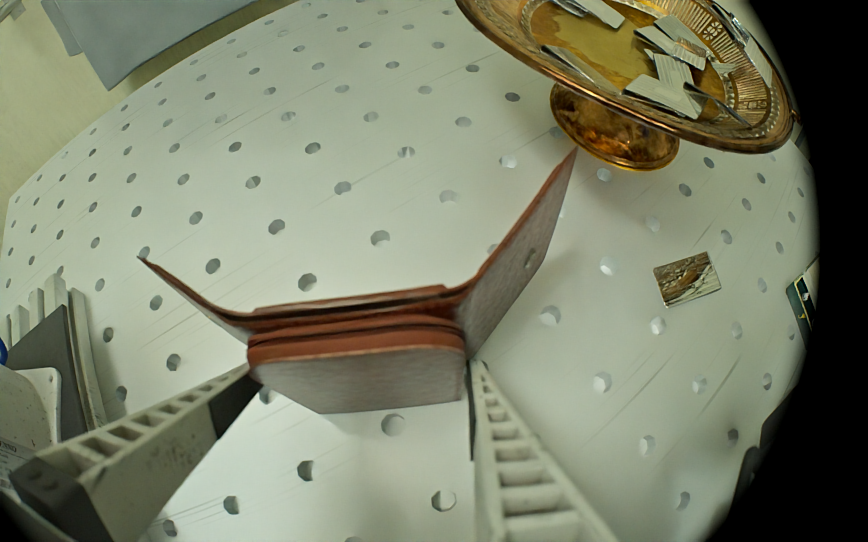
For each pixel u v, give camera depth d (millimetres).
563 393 193
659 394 177
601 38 241
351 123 322
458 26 377
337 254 263
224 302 260
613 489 157
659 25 232
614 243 230
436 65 345
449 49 356
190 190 320
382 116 320
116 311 272
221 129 353
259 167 316
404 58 358
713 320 187
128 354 252
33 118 754
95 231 323
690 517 129
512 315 222
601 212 243
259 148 328
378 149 302
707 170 240
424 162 288
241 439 211
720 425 152
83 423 182
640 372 187
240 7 766
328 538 175
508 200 260
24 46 607
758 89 159
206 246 286
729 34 157
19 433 142
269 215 289
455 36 367
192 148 348
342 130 320
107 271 295
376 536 172
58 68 716
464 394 205
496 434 93
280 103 355
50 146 842
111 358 252
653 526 136
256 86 378
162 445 90
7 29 539
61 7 521
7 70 612
